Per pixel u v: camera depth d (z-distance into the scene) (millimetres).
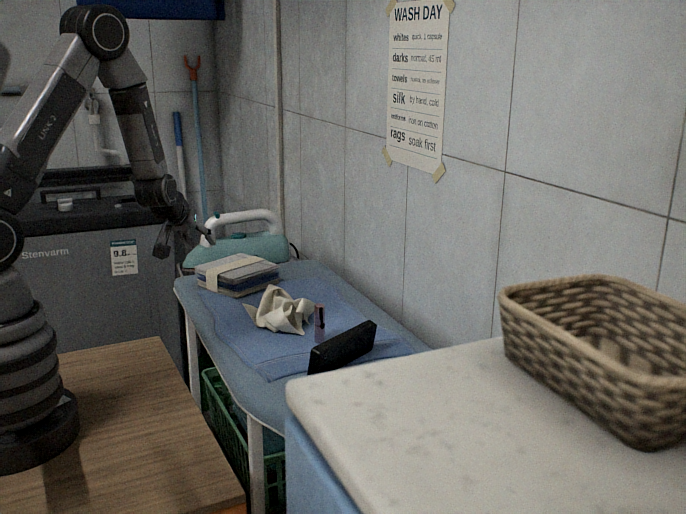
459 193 1130
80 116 2430
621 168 802
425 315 1289
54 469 984
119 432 1079
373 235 1460
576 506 474
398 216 1342
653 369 664
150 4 1971
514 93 967
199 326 1344
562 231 910
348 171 1542
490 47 1005
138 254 2012
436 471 511
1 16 2240
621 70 785
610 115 808
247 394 1073
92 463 999
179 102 2560
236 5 2217
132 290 2036
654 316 677
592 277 728
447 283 1201
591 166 846
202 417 1124
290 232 1983
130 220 1969
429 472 510
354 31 1425
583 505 475
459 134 1109
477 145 1066
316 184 1740
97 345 2041
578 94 852
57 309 1960
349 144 1519
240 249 1702
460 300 1168
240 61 2253
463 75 1078
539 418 585
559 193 906
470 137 1081
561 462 524
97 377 1254
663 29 726
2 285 938
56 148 2428
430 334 1280
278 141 1942
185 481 960
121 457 1014
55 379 1032
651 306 681
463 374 661
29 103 963
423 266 1273
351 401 610
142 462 1002
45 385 1004
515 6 943
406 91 1250
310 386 636
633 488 494
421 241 1269
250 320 1349
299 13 1705
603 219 839
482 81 1034
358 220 1524
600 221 844
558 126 892
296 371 1139
